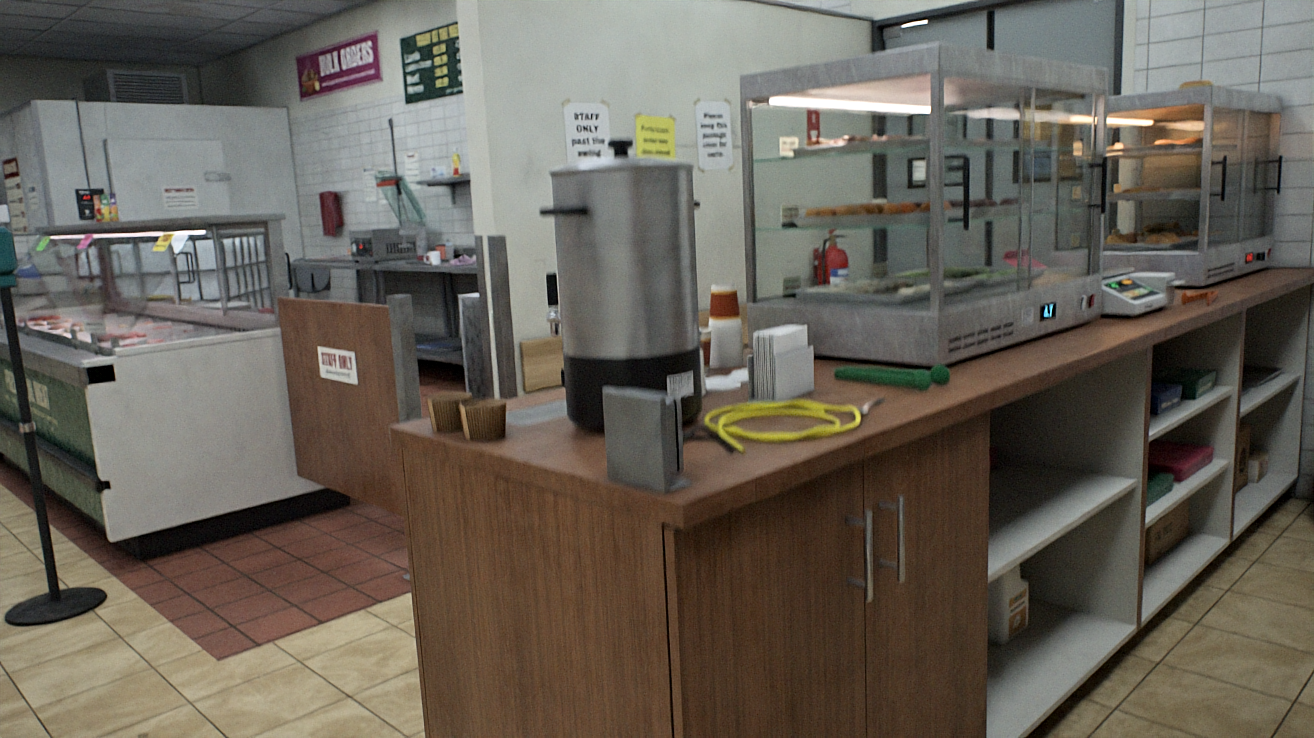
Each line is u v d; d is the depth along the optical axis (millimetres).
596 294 1479
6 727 2485
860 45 4685
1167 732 2204
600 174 1443
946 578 1713
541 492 1384
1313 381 3631
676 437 1243
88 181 8261
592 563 1323
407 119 7901
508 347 3355
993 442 2735
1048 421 2610
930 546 1662
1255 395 3319
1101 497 2334
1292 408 3677
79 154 8215
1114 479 2469
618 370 1491
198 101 10914
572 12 3428
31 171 8264
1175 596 2914
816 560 1422
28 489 4781
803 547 1395
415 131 7842
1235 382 3011
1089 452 2542
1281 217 3624
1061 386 2569
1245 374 3653
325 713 2475
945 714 1756
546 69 3369
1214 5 3674
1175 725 2230
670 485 1235
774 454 1374
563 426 1614
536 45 3330
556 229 1531
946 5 4443
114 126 8384
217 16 8356
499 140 3256
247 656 2823
